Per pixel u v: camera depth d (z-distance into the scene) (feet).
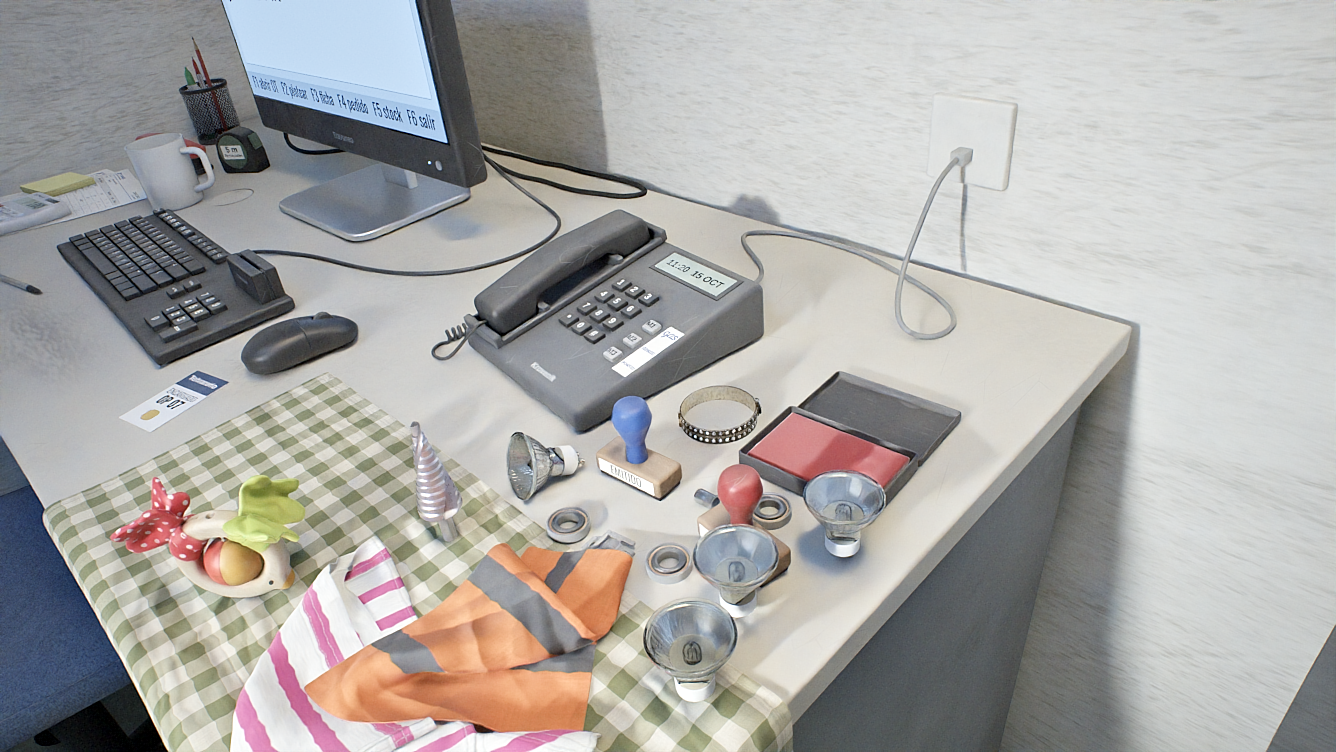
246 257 3.007
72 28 4.624
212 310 2.885
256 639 1.728
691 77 3.278
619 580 1.725
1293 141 2.001
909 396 2.189
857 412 2.176
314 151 4.526
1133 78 2.176
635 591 1.750
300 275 3.237
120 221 3.745
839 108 2.865
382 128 3.336
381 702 1.544
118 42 4.774
